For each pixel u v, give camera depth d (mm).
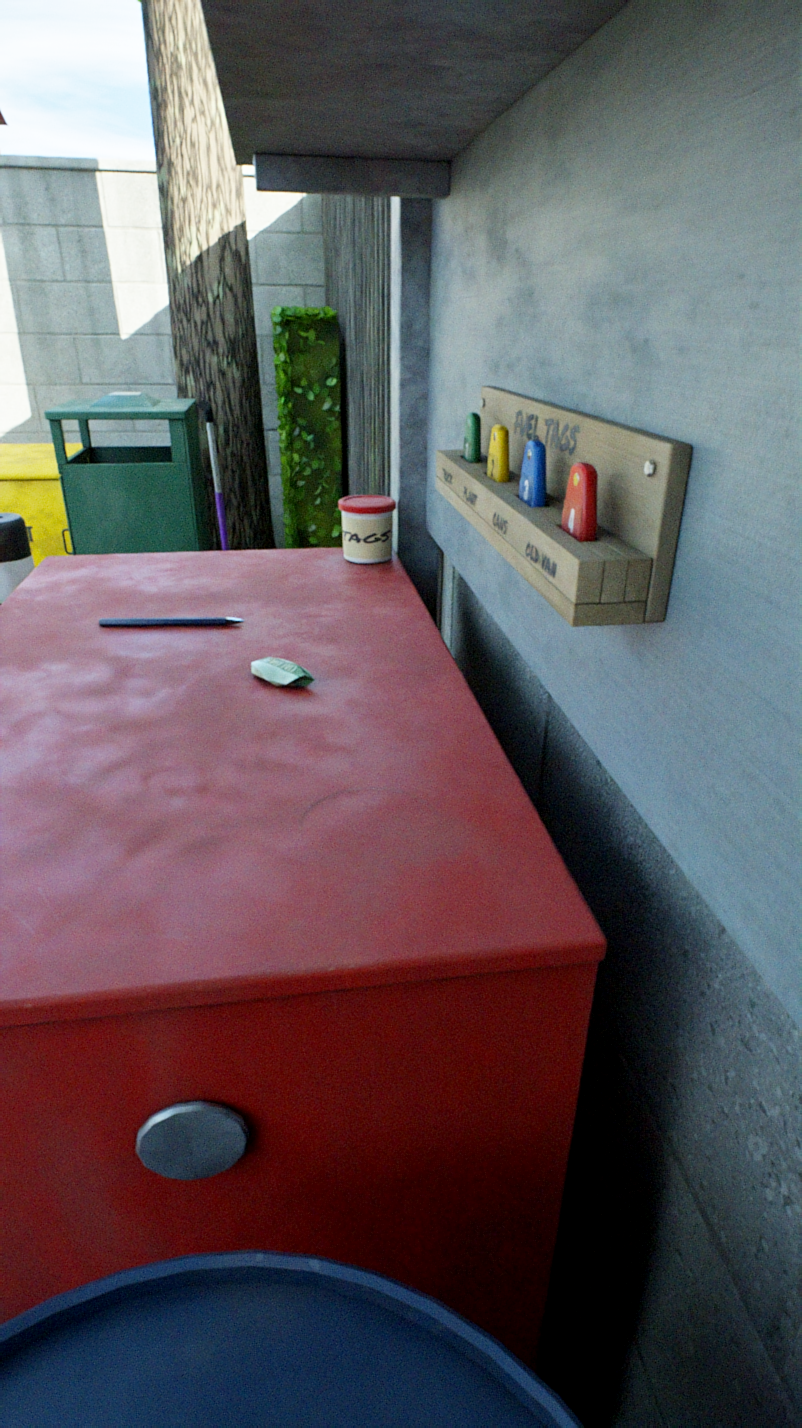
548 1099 462
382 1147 457
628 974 611
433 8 408
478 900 429
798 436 289
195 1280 360
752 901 337
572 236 491
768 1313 444
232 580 951
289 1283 362
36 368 3862
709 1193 504
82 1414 318
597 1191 710
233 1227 467
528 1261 532
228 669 709
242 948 395
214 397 3242
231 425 3303
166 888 435
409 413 990
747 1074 451
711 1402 519
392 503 1000
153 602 874
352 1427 315
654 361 395
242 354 3233
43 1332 341
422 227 904
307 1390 326
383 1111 444
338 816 501
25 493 3452
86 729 603
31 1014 364
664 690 405
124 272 3746
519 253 596
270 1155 445
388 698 658
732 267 324
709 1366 519
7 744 580
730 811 350
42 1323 339
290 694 663
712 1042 488
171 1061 402
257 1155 443
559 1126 474
